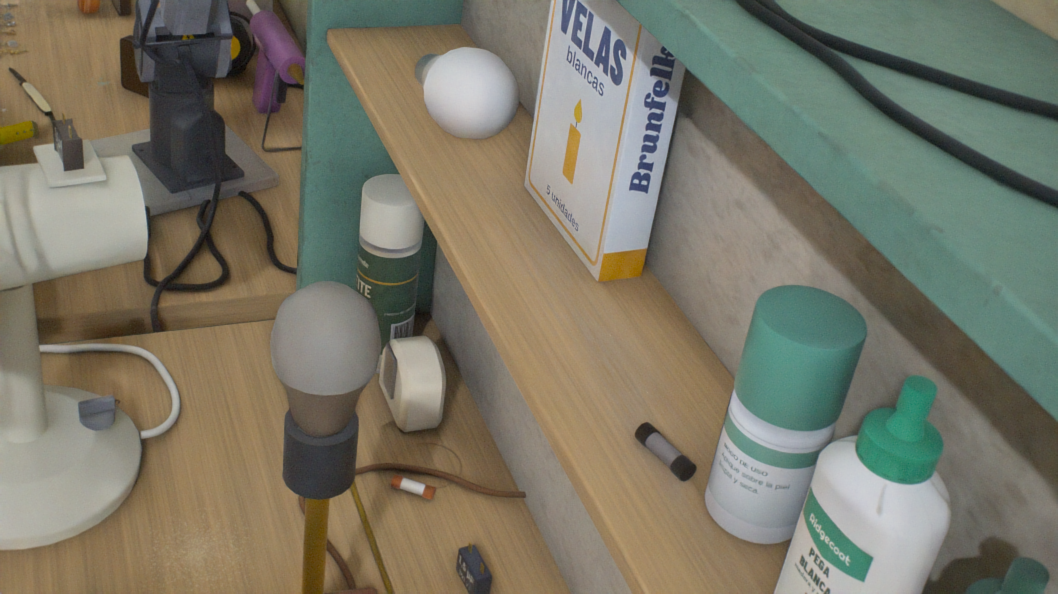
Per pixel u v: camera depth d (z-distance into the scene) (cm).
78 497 88.9
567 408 61.7
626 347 66.4
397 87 89.7
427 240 111.0
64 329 110.2
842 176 35.3
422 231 102.1
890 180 33.9
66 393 96.9
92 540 88.4
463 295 105.8
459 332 107.6
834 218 56.0
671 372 65.0
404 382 98.6
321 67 98.8
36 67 148.5
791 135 37.4
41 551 87.1
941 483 45.5
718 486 55.1
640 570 53.2
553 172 75.3
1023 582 38.5
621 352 66.0
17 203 79.6
